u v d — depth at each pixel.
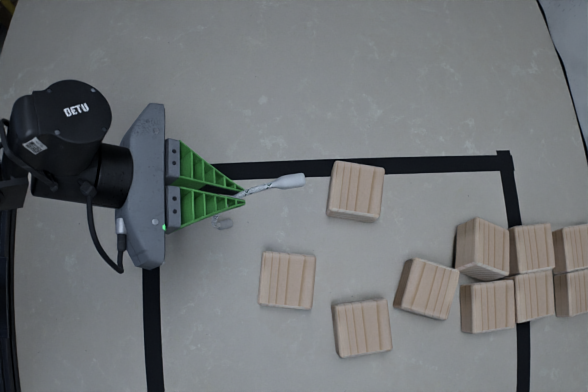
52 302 0.555
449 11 0.689
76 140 0.263
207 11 0.680
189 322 0.554
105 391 0.525
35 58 0.661
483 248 0.516
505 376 0.534
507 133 0.630
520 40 0.679
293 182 0.430
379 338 0.506
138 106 0.634
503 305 0.515
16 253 0.572
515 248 0.540
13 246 0.569
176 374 0.535
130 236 0.349
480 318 0.511
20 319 0.546
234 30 0.670
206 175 0.438
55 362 0.532
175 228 0.379
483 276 0.536
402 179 0.608
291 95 0.640
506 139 0.627
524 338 0.548
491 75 0.656
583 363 0.532
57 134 0.254
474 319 0.511
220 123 0.627
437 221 0.593
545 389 0.525
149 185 0.362
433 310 0.515
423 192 0.603
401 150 0.619
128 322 0.552
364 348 0.503
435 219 0.594
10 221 0.572
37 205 0.592
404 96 0.642
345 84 0.646
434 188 0.605
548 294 0.517
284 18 0.677
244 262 0.576
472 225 0.536
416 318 0.558
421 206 0.598
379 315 0.513
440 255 0.580
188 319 0.555
